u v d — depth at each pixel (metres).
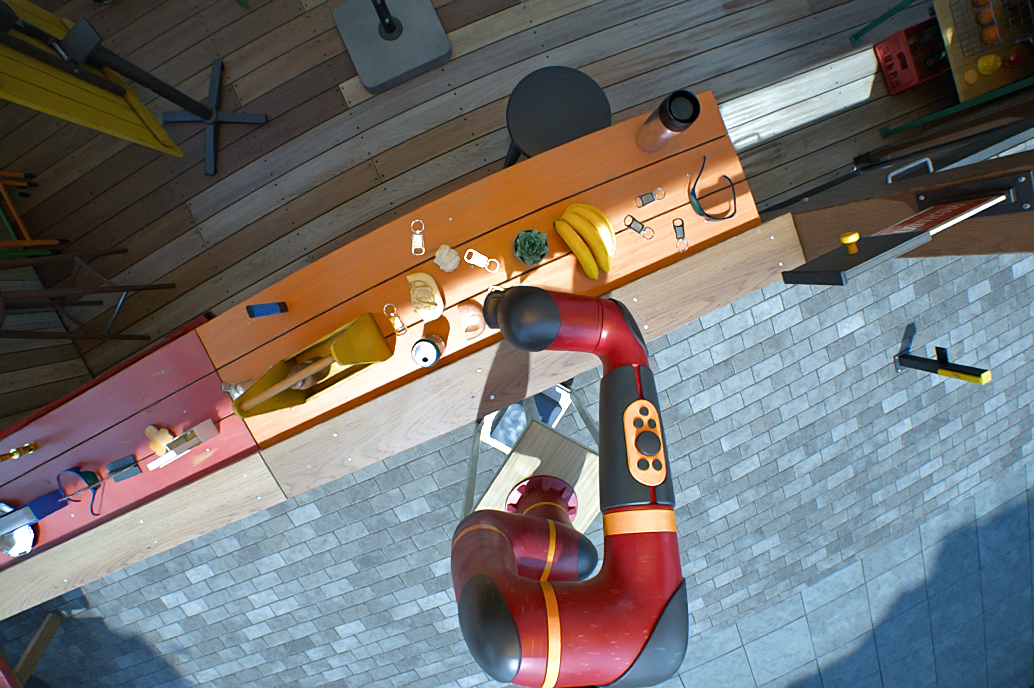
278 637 2.216
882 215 0.688
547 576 0.702
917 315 2.061
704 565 2.260
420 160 1.798
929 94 1.837
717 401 2.075
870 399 2.130
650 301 0.951
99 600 2.125
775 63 1.783
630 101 1.793
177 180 1.742
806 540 2.276
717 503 2.186
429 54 1.646
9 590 1.010
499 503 1.089
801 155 1.870
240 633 2.203
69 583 1.014
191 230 1.788
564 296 0.559
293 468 0.980
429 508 2.099
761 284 0.957
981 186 0.503
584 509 1.105
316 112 1.731
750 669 2.450
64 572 1.007
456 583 0.480
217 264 1.824
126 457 1.001
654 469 0.442
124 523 0.987
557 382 0.974
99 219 1.747
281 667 2.260
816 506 2.238
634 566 0.391
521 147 1.121
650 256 0.983
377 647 2.255
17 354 1.560
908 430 2.190
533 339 0.540
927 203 0.586
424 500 2.089
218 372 0.978
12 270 1.654
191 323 1.755
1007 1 1.375
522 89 1.091
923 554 2.371
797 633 2.414
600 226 0.896
